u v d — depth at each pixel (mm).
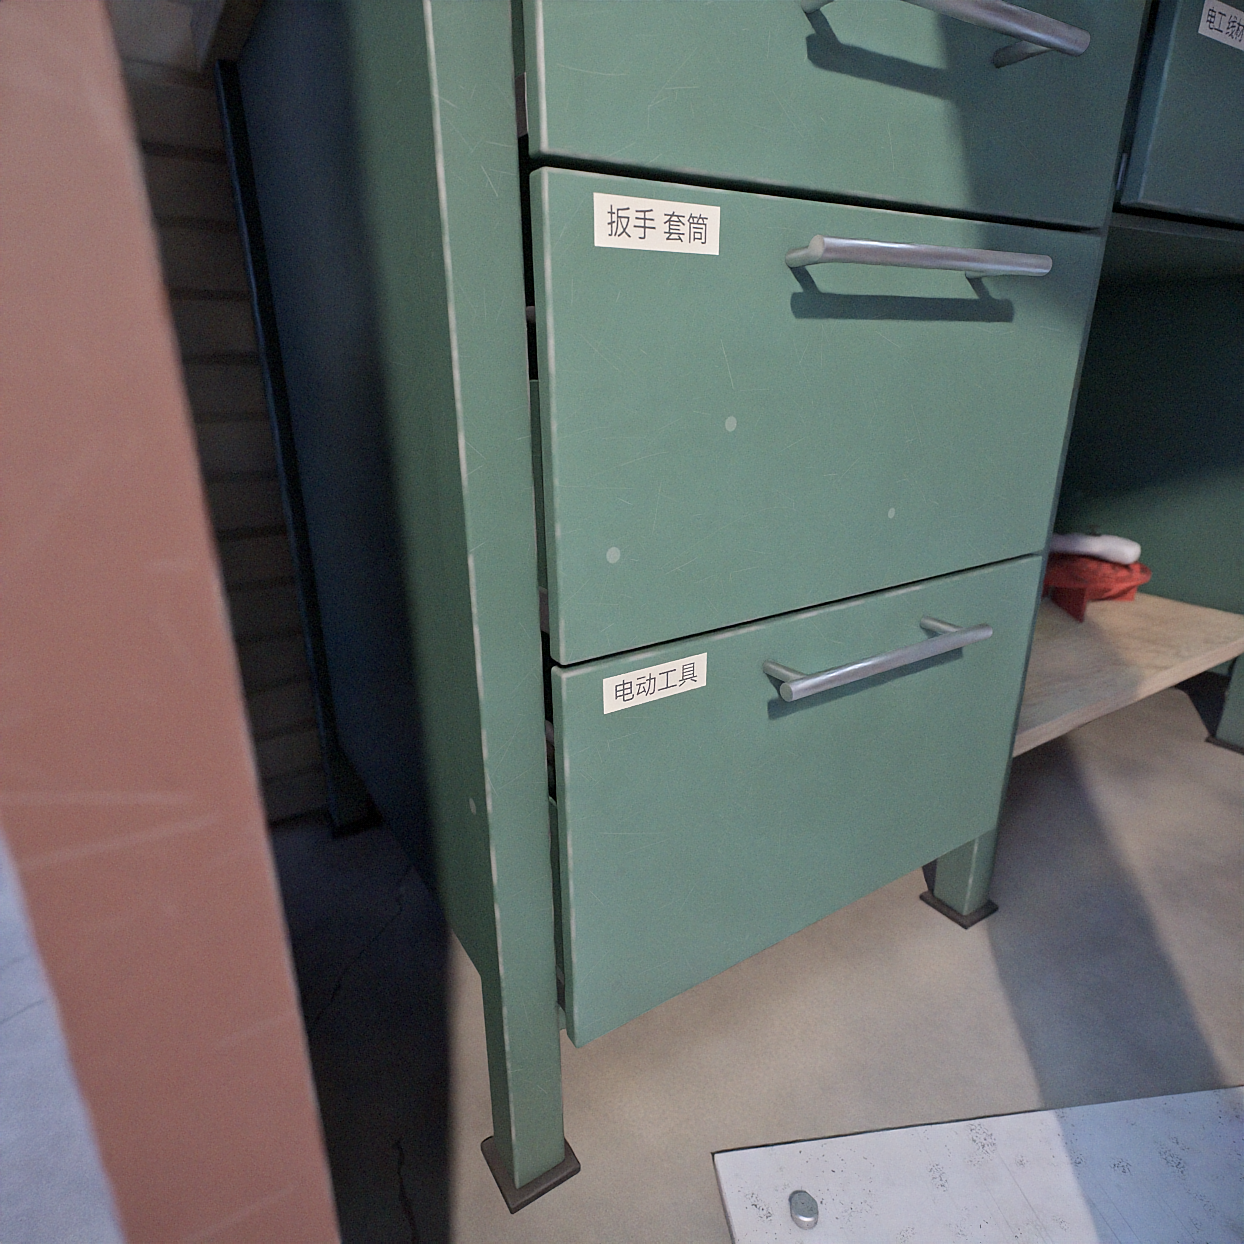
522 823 458
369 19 414
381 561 604
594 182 357
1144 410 1177
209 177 775
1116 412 1209
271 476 880
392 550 572
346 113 474
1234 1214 523
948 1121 599
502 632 415
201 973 155
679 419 418
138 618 132
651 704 463
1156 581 1205
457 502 392
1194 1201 530
